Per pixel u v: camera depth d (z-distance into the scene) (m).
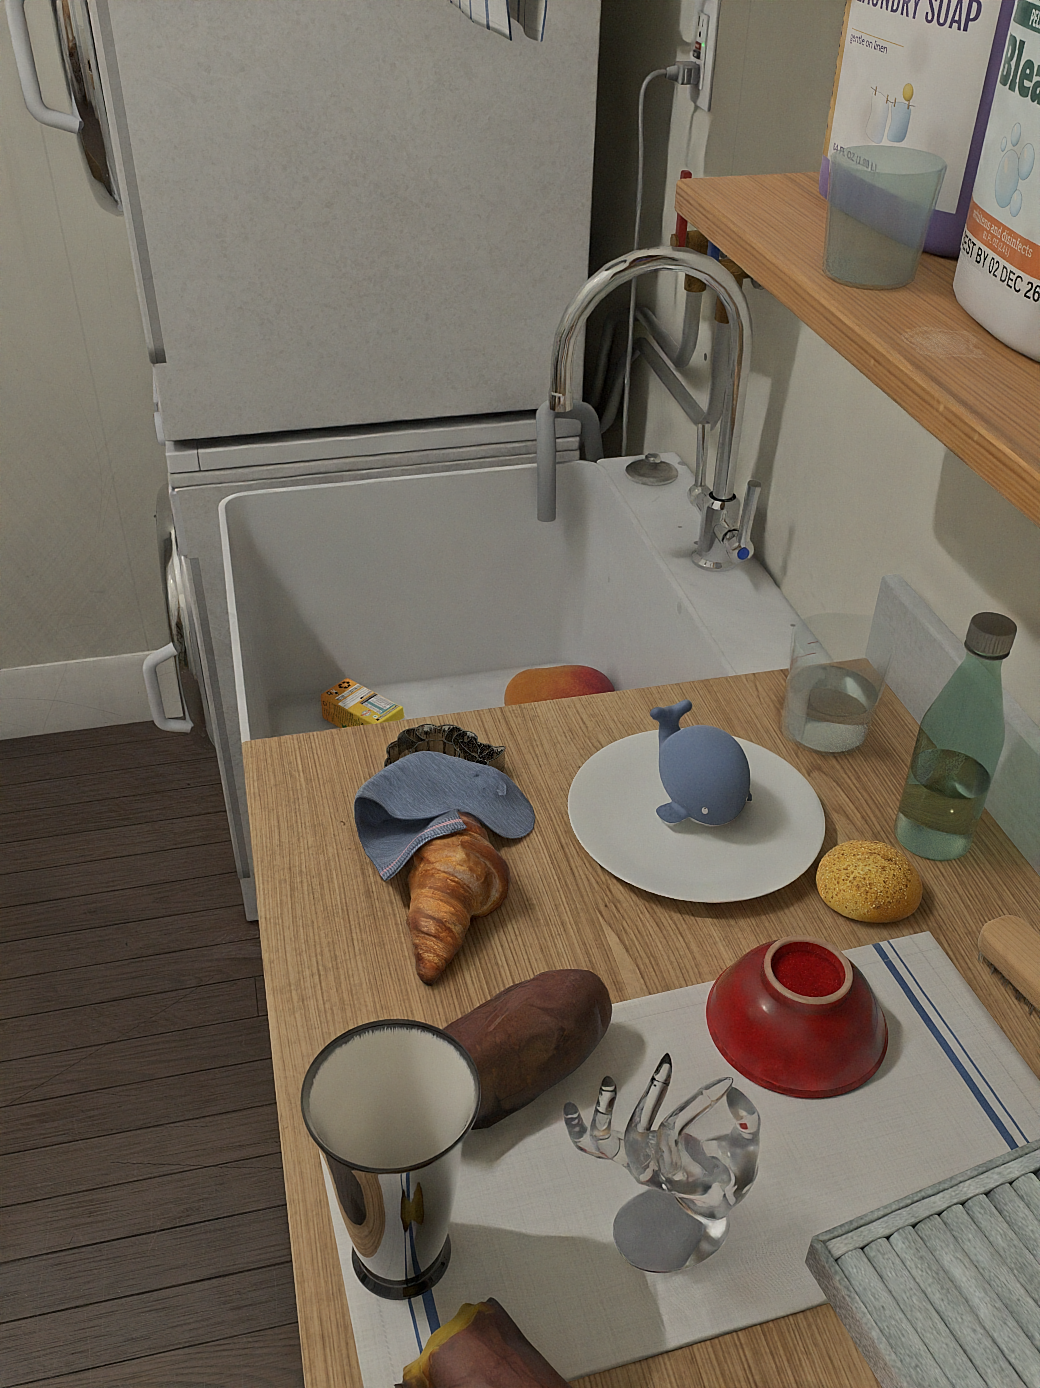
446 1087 0.648
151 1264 1.647
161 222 1.421
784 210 0.809
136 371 2.150
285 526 1.578
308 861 0.950
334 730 1.078
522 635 1.752
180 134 1.372
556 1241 0.709
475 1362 0.600
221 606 1.735
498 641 1.748
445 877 0.878
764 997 0.795
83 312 2.072
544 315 1.593
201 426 1.575
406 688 1.746
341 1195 0.624
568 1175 0.741
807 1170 0.746
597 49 1.420
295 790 1.015
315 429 1.715
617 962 0.875
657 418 1.725
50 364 2.109
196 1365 1.545
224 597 1.728
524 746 1.064
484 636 1.738
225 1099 1.850
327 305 1.521
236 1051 1.918
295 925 0.899
